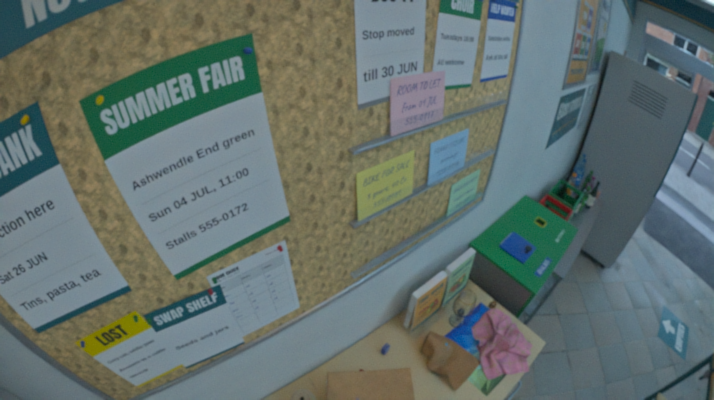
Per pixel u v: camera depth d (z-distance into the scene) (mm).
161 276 380
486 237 1201
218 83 303
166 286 394
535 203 1375
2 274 191
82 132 224
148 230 334
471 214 1034
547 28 738
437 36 462
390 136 518
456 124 643
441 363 915
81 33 171
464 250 1201
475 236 1201
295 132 408
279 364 768
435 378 879
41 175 204
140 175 295
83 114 216
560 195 1793
